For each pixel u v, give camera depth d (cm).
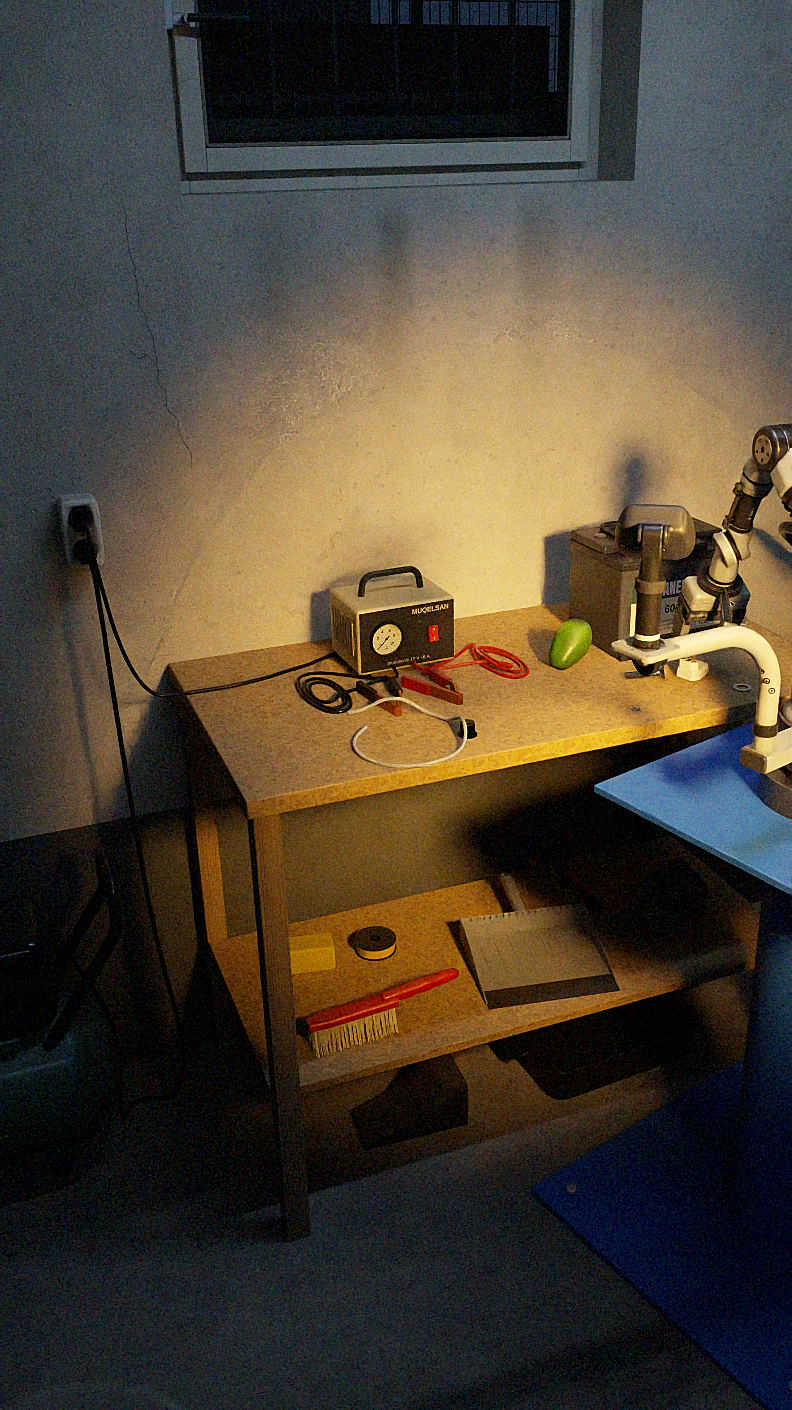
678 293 226.5
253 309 200.1
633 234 219.1
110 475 201.8
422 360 213.7
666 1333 187.0
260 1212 210.5
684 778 180.3
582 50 214.7
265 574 217.9
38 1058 203.6
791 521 255.3
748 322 234.1
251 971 226.8
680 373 232.9
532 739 185.1
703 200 221.5
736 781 179.1
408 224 204.1
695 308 229.0
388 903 246.4
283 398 207.4
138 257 191.0
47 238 185.4
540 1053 245.4
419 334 211.7
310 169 206.0
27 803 217.8
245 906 242.1
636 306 224.5
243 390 204.4
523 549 234.8
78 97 179.9
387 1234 205.5
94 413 197.2
